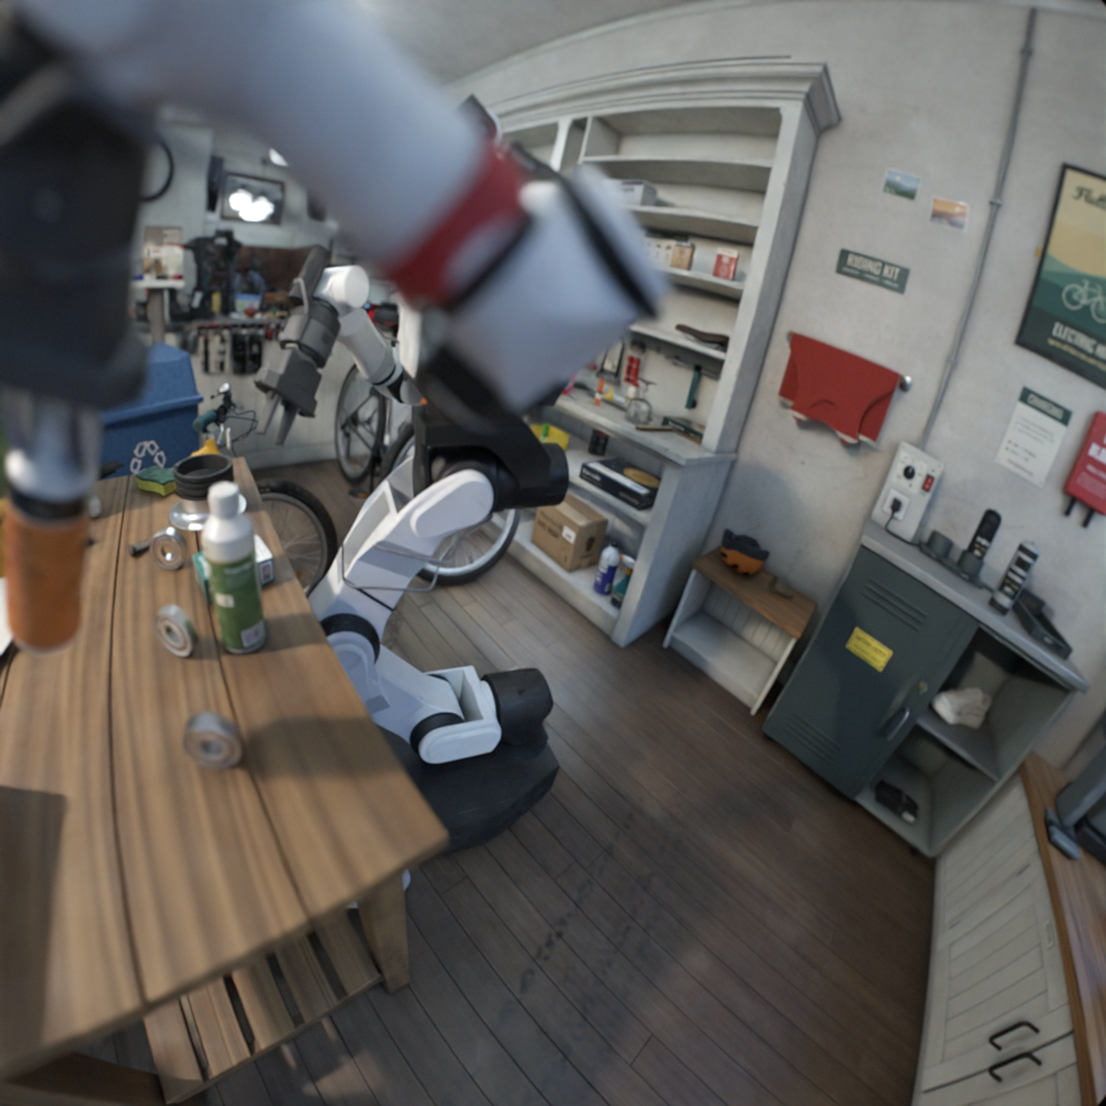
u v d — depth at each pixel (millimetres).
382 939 486
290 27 81
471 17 1826
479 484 684
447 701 984
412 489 802
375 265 152
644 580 1737
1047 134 646
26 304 107
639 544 2378
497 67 2363
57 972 148
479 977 746
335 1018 596
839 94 1125
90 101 72
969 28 685
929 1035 549
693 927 911
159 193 3116
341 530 2151
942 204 1001
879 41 930
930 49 815
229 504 405
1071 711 915
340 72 95
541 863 1019
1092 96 487
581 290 171
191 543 616
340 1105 466
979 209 910
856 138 1146
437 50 2233
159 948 200
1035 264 821
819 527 1663
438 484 669
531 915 894
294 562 1829
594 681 1672
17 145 63
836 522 1603
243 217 5298
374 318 2115
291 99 95
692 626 1982
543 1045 643
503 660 1661
